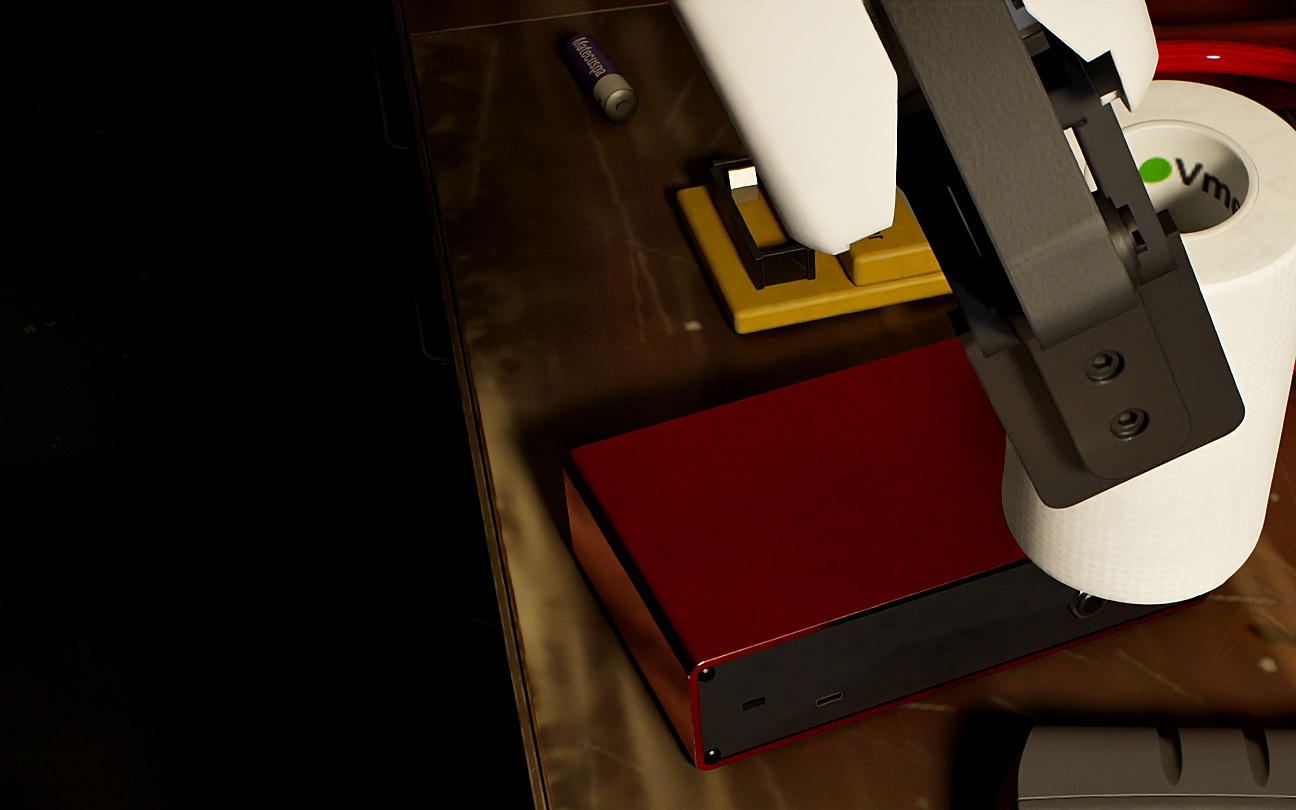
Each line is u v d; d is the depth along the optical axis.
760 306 0.810
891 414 0.714
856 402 0.717
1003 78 0.240
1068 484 0.330
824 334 0.818
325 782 1.683
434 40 0.953
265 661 1.766
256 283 1.713
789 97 0.244
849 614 0.654
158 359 1.742
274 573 1.832
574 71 0.926
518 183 0.882
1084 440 0.314
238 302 1.722
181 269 1.689
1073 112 0.274
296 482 1.858
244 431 1.811
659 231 0.860
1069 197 0.244
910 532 0.677
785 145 0.249
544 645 0.712
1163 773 0.626
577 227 0.862
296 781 1.683
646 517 0.681
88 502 1.823
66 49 1.540
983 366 0.308
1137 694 0.699
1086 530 0.363
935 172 0.276
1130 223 0.268
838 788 0.673
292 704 1.735
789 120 0.246
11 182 1.603
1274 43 0.887
